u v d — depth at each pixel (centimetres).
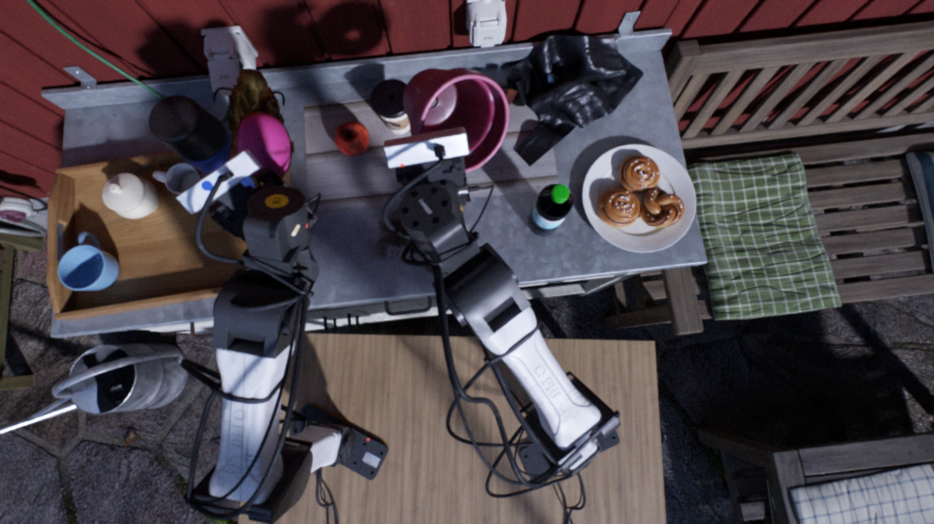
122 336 180.1
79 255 93.4
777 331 180.8
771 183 146.6
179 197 51.7
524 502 96.0
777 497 131.7
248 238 48.1
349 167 102.6
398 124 98.0
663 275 122.7
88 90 99.8
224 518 45.0
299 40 95.5
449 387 100.6
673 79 110.8
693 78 113.7
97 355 158.9
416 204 48.6
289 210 49.1
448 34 100.5
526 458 96.8
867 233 146.1
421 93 62.8
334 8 88.0
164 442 172.4
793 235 143.8
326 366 101.4
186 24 87.8
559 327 181.0
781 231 144.2
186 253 97.9
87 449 171.8
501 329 51.3
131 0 81.2
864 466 128.0
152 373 158.6
